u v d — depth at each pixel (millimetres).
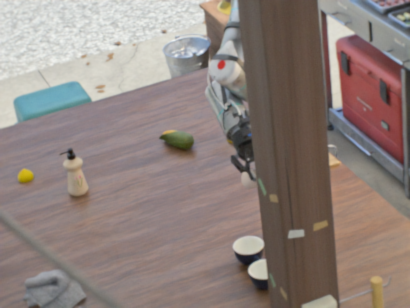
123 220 3692
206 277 3360
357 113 5375
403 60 4696
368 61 5109
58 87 4893
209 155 4002
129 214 3720
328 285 2356
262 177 2265
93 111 4414
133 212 3728
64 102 4756
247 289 3285
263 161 2230
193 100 4396
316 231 2278
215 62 3355
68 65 6753
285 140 2148
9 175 4044
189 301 3267
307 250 2291
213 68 3352
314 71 2106
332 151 5493
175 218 3666
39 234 3677
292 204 2223
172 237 3570
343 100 5484
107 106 4438
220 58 3341
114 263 3481
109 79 6513
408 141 4889
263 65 2072
